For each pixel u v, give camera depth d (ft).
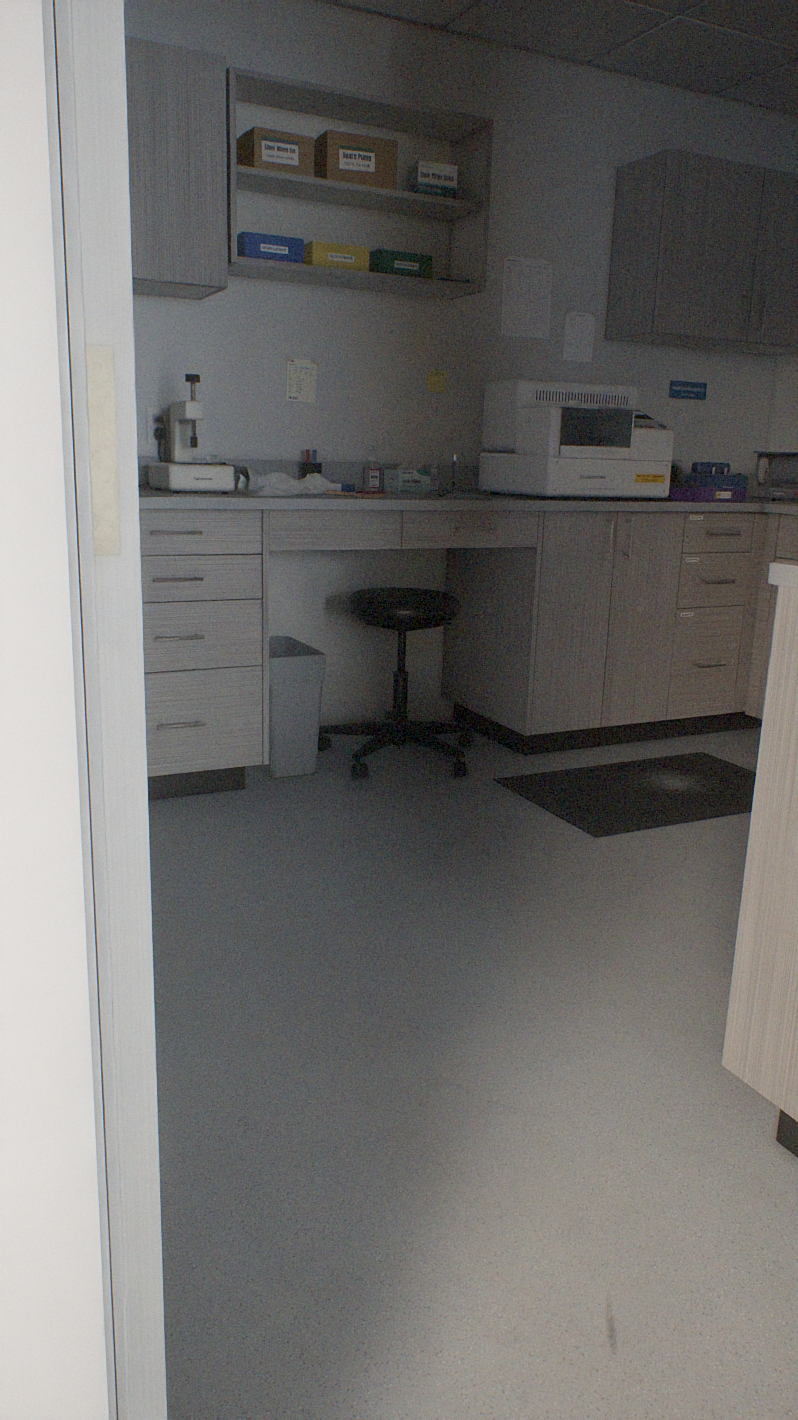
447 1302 4.183
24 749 1.417
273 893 7.988
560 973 6.888
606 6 10.604
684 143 13.025
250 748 10.054
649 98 12.656
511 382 11.473
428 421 12.319
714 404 14.188
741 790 10.831
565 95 12.149
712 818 9.995
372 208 11.319
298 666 10.552
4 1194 1.554
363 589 11.527
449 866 8.622
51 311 1.319
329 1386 3.790
